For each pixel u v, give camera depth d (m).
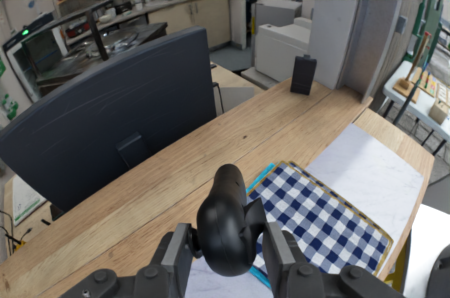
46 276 0.233
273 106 0.472
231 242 0.078
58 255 0.262
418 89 0.951
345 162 0.362
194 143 0.411
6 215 0.556
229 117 0.454
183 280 0.079
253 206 0.104
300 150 0.386
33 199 0.601
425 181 0.317
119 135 0.445
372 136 0.402
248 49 2.922
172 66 0.431
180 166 0.376
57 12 1.552
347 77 0.510
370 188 0.322
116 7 1.861
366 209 0.299
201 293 0.240
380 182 0.328
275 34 0.821
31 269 0.235
